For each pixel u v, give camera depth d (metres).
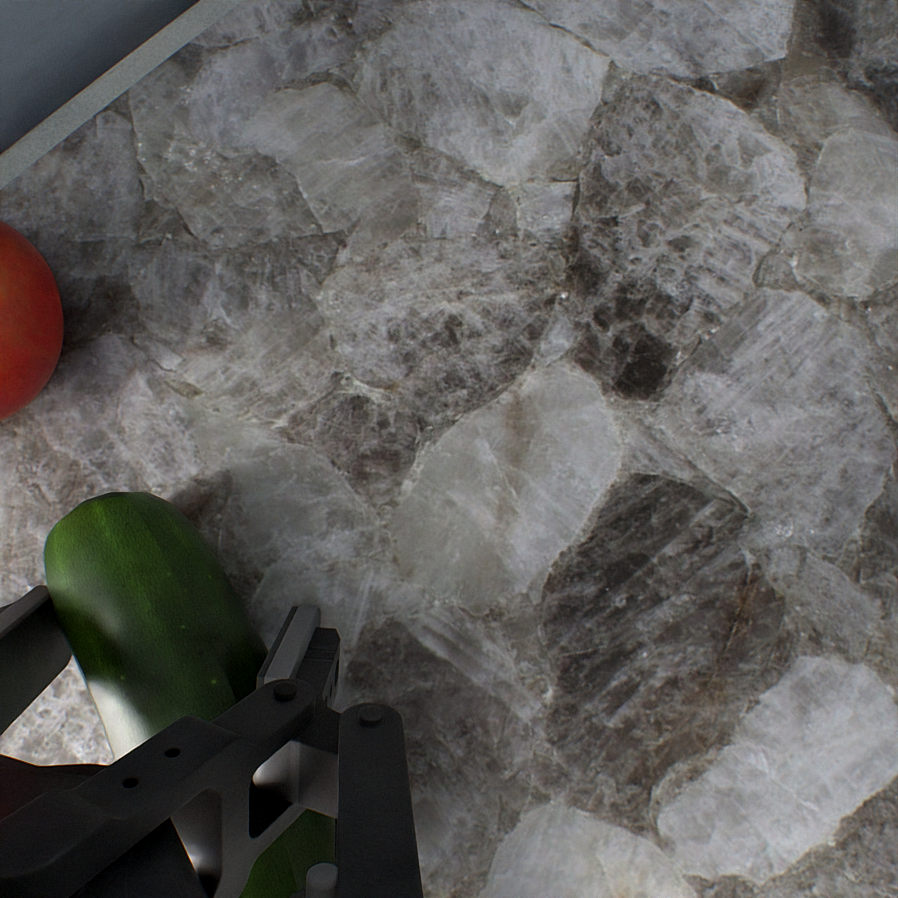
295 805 0.152
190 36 0.256
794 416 0.224
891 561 0.216
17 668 0.173
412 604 0.217
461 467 0.224
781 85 0.245
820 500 0.220
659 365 0.228
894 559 0.216
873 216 0.236
